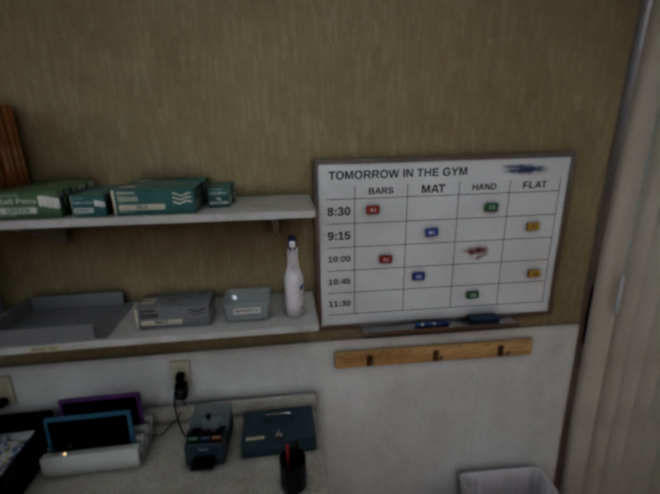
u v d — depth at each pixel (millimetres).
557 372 1768
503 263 1584
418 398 1727
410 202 1470
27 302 1391
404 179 1443
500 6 1329
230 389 1612
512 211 1526
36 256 1389
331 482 1802
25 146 1290
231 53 1278
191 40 1256
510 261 1585
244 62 1289
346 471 1795
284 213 1168
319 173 1403
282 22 1269
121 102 1283
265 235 1457
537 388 1781
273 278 1507
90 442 1370
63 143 1299
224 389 1609
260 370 1603
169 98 1295
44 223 1103
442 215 1499
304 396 1620
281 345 1579
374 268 1529
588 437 1794
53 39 1217
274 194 1418
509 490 1847
